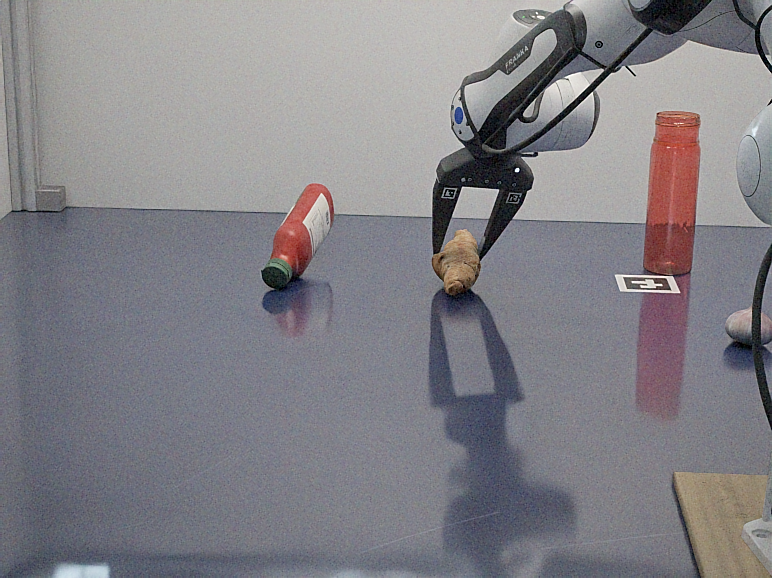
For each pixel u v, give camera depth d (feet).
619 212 7.810
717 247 7.376
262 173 7.879
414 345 5.880
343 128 7.780
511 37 5.902
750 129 3.807
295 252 6.629
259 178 7.888
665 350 5.863
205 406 5.218
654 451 4.886
